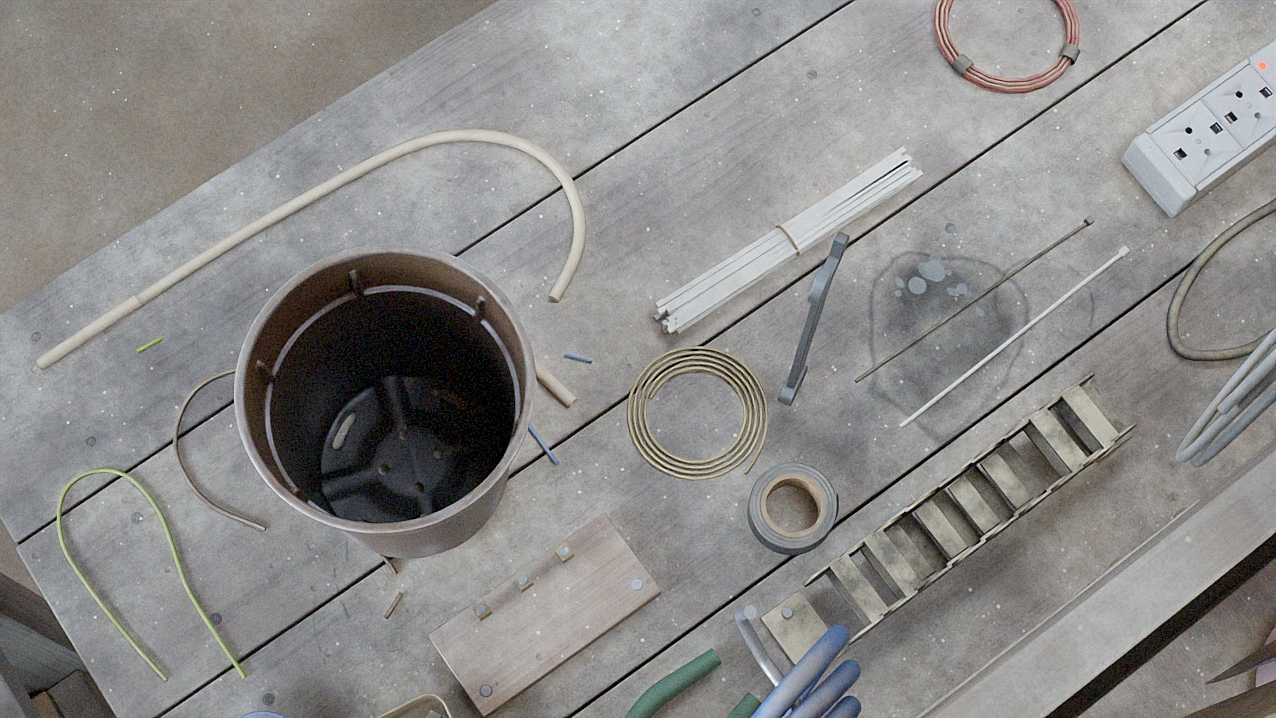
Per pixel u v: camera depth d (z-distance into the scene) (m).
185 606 1.021
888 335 1.080
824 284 0.857
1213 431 0.778
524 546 1.035
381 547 0.990
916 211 1.108
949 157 1.121
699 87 1.136
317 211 1.105
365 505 1.038
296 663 1.011
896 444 1.057
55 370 1.069
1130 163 1.110
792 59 1.143
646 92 1.134
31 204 2.042
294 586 1.025
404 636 1.016
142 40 2.116
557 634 1.005
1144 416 1.064
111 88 2.093
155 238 1.098
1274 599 1.066
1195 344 1.080
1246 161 1.103
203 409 1.061
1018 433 1.043
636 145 1.122
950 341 1.079
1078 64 1.144
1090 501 1.046
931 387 1.069
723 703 1.005
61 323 1.079
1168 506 1.045
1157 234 1.104
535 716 1.002
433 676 1.009
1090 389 1.066
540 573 1.016
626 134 1.124
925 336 1.080
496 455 1.051
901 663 1.013
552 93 1.134
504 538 1.036
